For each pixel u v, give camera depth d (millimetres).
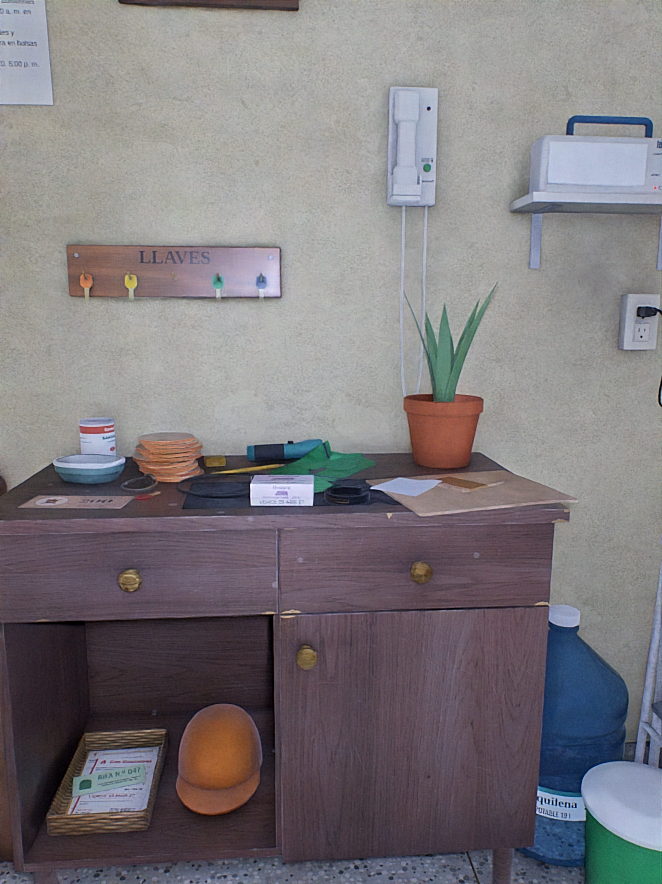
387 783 1105
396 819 1119
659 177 1311
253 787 1264
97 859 1104
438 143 1363
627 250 1434
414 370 1440
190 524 986
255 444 1439
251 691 1525
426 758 1103
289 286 1387
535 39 1344
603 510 1534
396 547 1035
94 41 1277
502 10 1329
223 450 1435
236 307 1386
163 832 1162
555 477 1510
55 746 1258
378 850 1126
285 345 1408
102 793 1247
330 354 1419
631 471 1523
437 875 1342
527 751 1117
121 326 1373
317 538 1022
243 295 1369
